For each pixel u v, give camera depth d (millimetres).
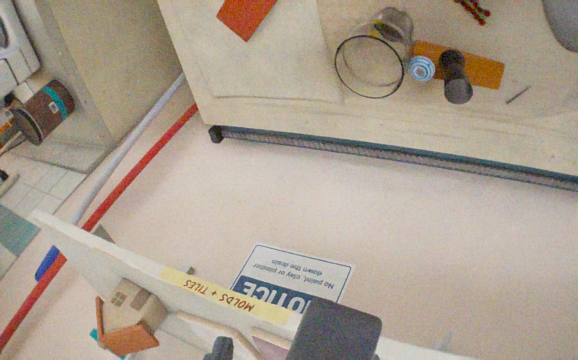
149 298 465
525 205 663
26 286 796
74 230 504
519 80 509
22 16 850
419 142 687
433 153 725
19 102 1212
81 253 530
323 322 111
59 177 1101
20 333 691
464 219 681
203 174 949
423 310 575
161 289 436
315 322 111
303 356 104
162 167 1012
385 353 299
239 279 701
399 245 677
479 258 613
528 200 669
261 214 810
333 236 727
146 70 1203
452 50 514
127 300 463
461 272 604
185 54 792
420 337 543
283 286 670
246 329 393
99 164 1105
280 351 366
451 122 625
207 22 706
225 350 231
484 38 495
